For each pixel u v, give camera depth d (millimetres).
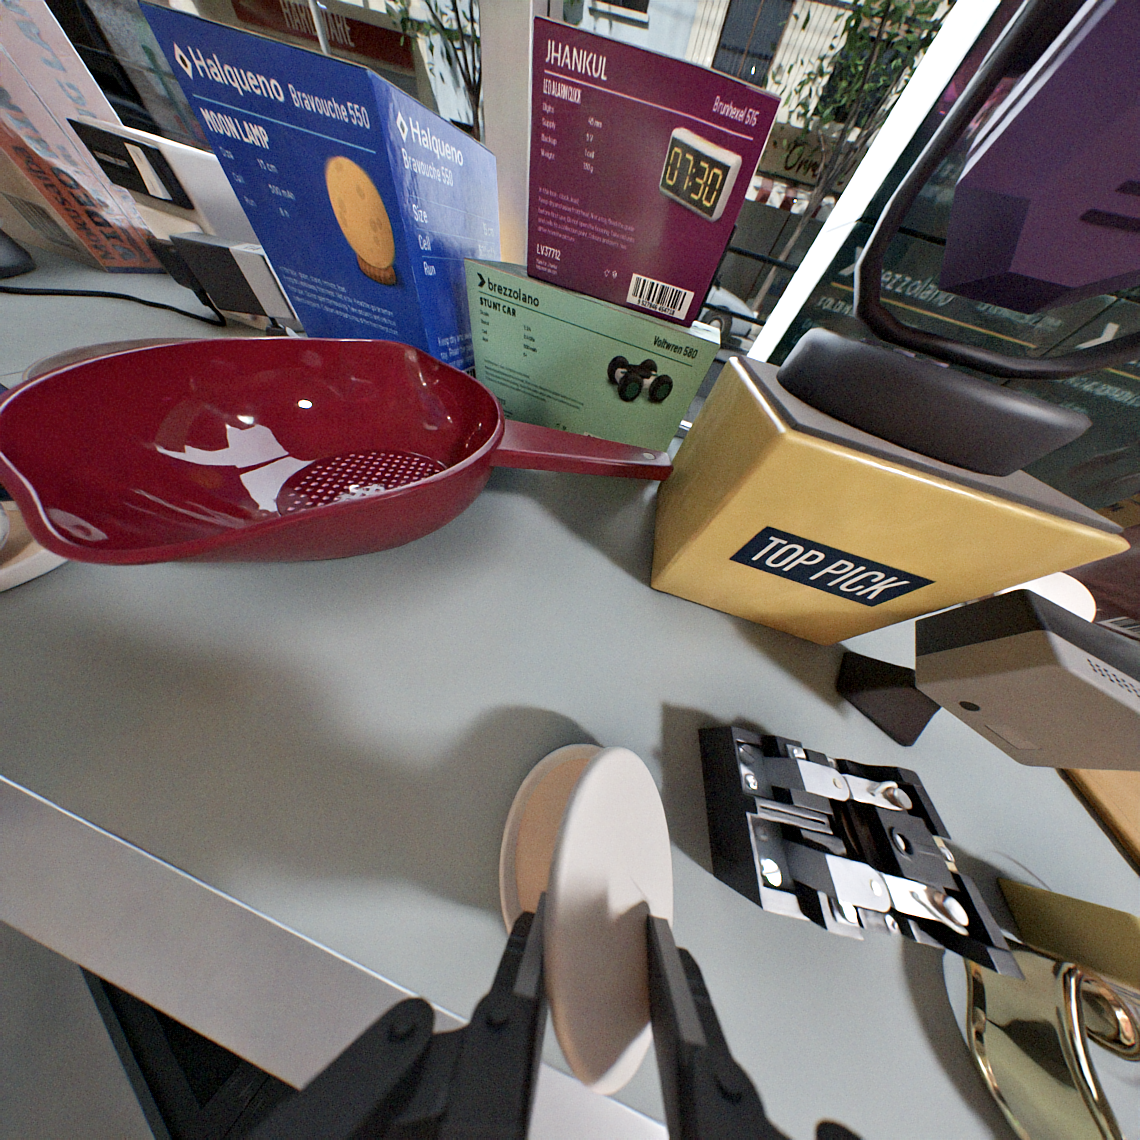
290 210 214
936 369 100
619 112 168
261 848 96
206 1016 76
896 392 106
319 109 170
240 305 270
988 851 143
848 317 212
